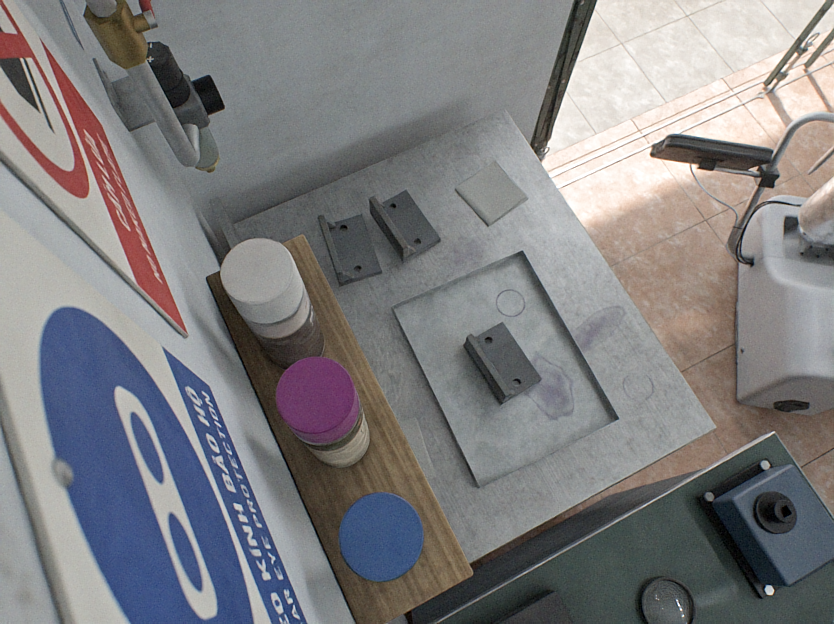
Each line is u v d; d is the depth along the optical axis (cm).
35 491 15.5
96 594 16.0
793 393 178.2
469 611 98.9
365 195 123.1
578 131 230.7
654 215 219.5
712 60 241.8
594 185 223.3
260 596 31.7
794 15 249.5
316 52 104.2
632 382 111.3
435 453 106.9
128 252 39.0
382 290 116.6
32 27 44.8
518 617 94.6
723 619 98.9
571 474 106.0
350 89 116.0
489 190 123.3
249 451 51.3
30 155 28.2
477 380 110.9
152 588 19.5
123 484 21.1
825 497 188.8
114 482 20.4
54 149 32.9
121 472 21.4
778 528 94.4
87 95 54.8
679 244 216.0
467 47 121.1
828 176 225.4
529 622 94.4
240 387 63.8
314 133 122.1
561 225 121.4
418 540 47.9
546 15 123.9
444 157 126.1
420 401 109.8
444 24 112.7
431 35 113.6
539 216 121.9
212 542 28.0
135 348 30.4
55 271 24.3
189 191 119.7
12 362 17.4
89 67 64.5
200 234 101.9
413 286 116.9
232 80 101.1
